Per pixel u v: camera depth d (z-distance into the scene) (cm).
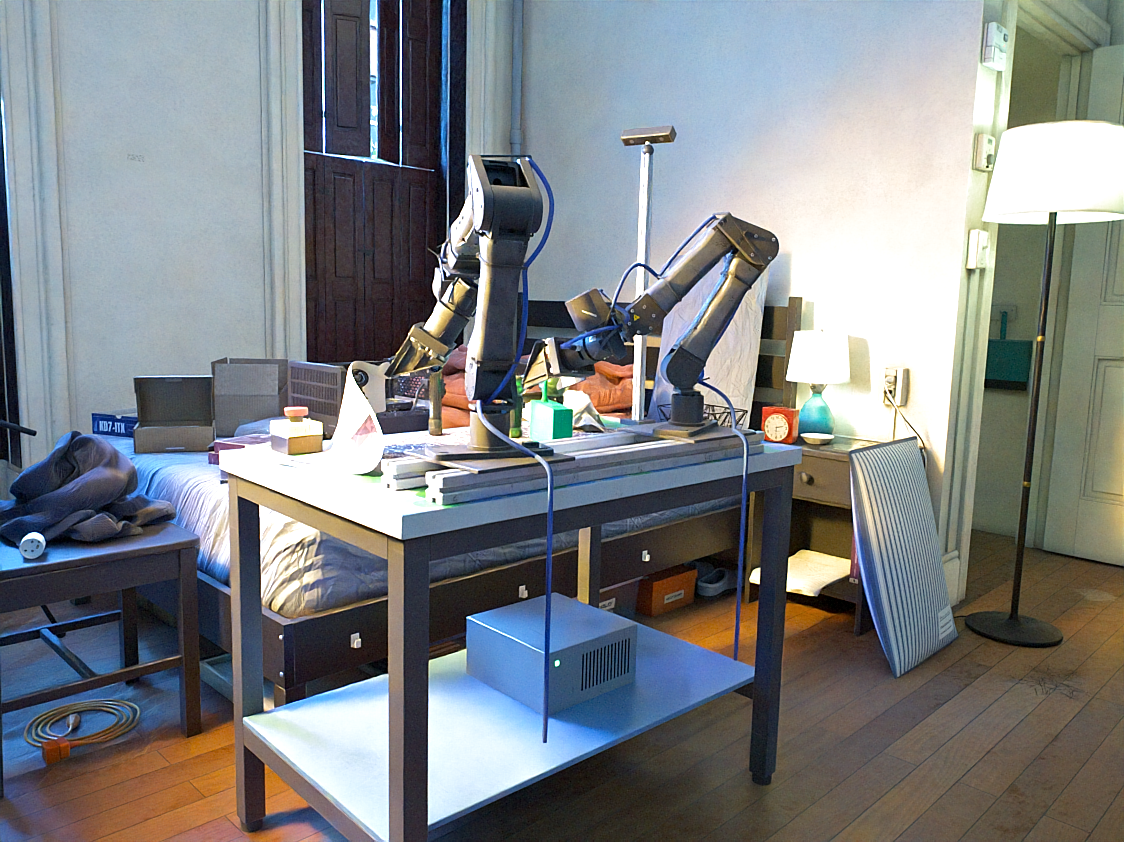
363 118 373.7
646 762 194.8
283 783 182.9
